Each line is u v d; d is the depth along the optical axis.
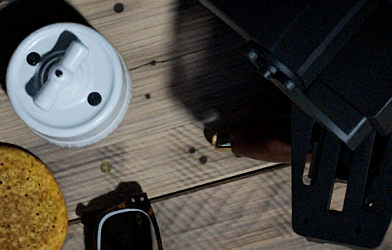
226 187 0.614
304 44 0.382
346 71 0.425
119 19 0.628
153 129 0.620
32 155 0.617
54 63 0.581
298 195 0.490
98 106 0.582
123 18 0.628
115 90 0.580
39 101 0.567
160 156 0.618
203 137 0.618
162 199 0.615
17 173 0.611
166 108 0.621
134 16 0.628
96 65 0.585
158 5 0.628
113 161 0.619
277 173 0.613
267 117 0.597
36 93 0.585
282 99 0.618
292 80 0.392
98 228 0.600
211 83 0.621
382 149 0.496
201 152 0.617
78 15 0.630
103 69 0.584
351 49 0.426
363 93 0.420
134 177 0.617
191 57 0.624
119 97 0.583
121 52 0.626
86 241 0.614
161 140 0.619
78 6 0.631
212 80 0.621
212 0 0.389
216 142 0.604
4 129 0.624
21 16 0.632
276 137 0.586
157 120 0.620
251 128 0.595
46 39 0.588
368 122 0.429
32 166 0.612
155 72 0.624
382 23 0.433
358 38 0.427
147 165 0.617
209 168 0.615
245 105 0.618
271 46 0.382
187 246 0.611
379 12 0.434
